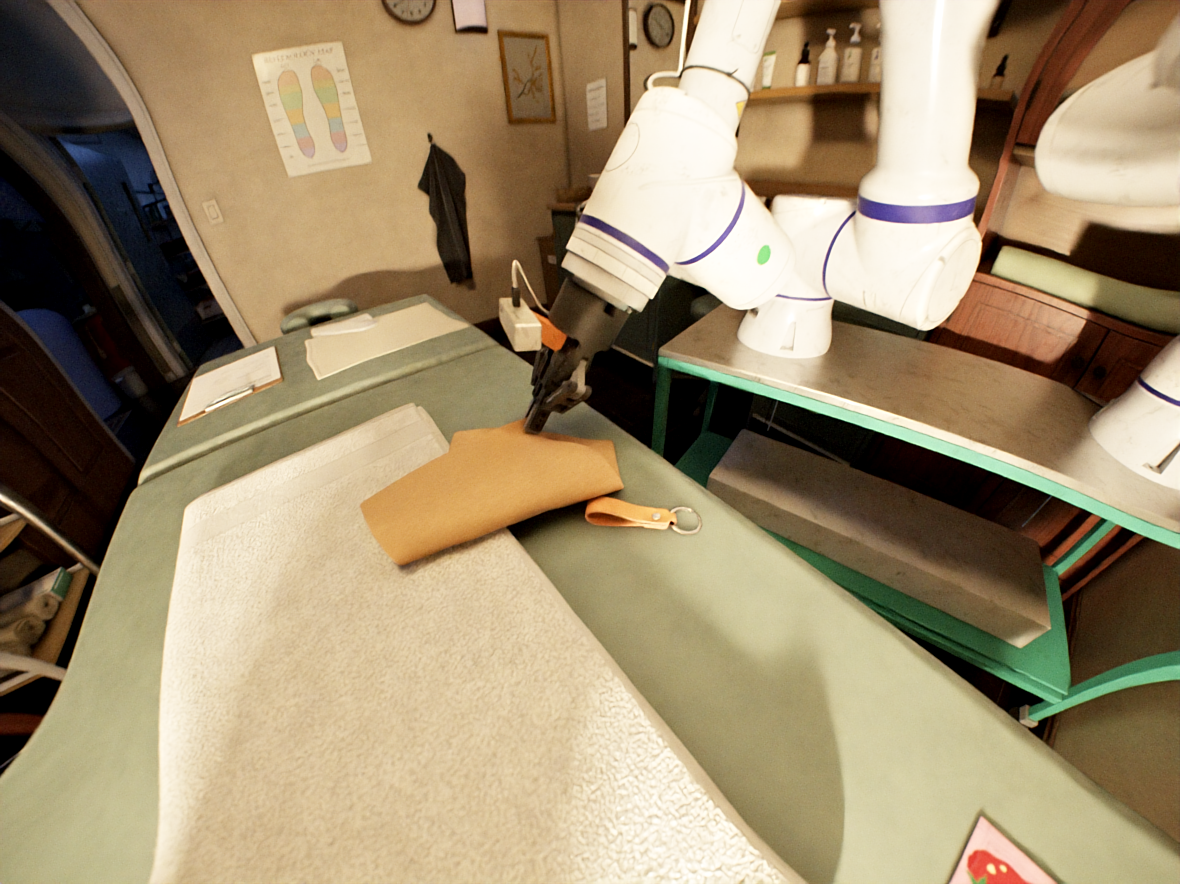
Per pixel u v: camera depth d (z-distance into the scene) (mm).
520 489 324
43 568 1018
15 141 1454
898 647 244
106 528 1317
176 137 1176
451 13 1549
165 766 180
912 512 804
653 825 170
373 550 328
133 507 420
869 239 453
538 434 424
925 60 273
